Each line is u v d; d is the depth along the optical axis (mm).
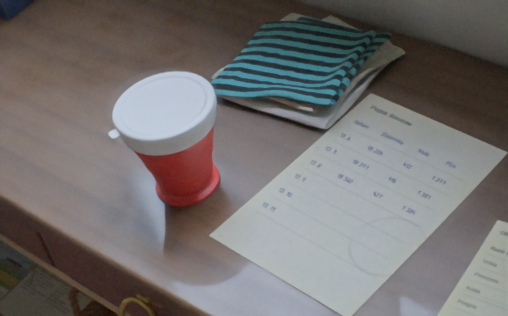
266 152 883
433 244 771
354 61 924
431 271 752
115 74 1010
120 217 856
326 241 793
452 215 789
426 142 855
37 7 1135
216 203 848
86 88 1001
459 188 809
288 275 774
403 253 769
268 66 952
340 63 931
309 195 834
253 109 930
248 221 825
